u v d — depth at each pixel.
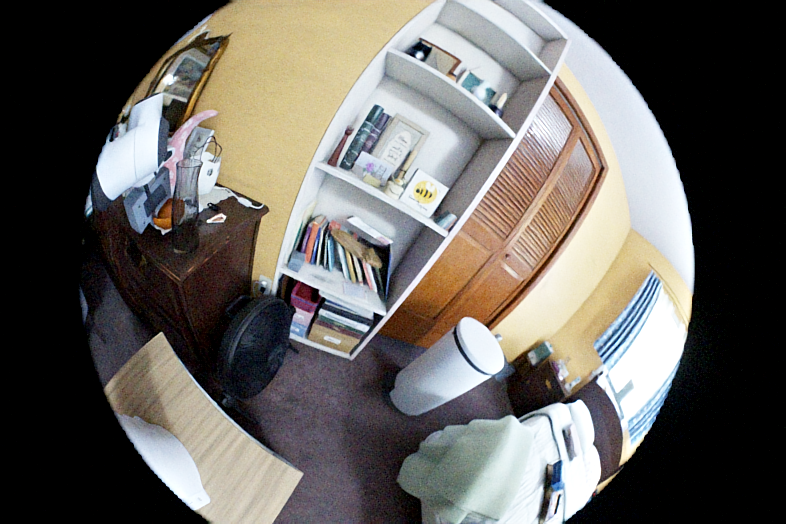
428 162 0.805
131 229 0.157
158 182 0.164
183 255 0.270
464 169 0.811
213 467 0.083
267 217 0.666
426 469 0.471
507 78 0.504
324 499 0.391
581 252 1.089
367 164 0.720
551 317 1.522
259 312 0.550
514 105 0.539
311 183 0.662
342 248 0.903
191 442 0.089
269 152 0.530
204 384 0.531
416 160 0.800
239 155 0.513
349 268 0.954
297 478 0.160
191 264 0.278
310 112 0.470
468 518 0.193
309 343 1.100
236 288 0.641
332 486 0.477
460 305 1.352
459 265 1.162
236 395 0.445
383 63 0.428
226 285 0.537
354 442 0.749
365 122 0.568
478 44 0.394
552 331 1.688
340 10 0.199
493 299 1.340
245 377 0.468
